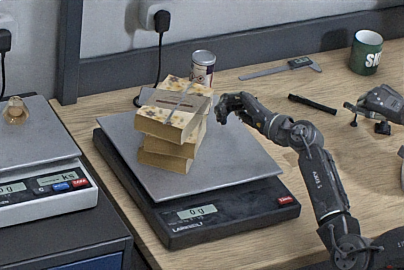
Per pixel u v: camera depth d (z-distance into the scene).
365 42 2.970
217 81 2.902
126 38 2.810
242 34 2.894
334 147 2.699
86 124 2.739
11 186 2.398
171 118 2.430
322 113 2.808
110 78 2.822
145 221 2.470
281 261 2.382
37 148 2.454
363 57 2.916
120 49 2.824
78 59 2.722
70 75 2.742
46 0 2.658
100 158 2.637
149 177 2.467
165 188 2.440
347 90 2.893
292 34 2.952
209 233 2.399
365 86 2.911
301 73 2.946
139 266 3.329
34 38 2.711
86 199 2.411
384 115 2.624
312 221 2.485
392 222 2.489
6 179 2.417
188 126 2.438
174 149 2.452
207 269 2.357
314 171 2.295
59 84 2.773
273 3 2.911
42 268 2.339
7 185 2.400
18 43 2.703
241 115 2.502
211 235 2.405
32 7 2.656
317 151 2.306
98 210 2.441
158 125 2.427
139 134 2.587
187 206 2.442
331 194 2.257
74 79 2.754
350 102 2.851
